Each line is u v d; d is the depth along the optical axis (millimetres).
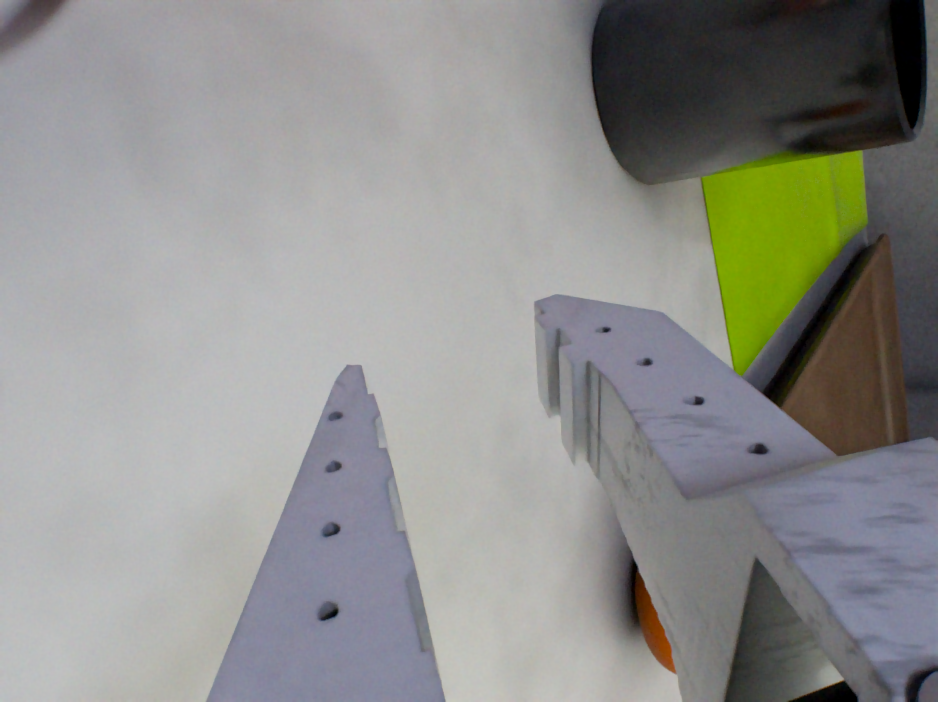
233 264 145
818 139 233
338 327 166
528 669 222
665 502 72
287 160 156
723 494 57
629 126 258
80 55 123
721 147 249
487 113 212
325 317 163
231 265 145
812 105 221
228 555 143
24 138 116
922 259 1094
